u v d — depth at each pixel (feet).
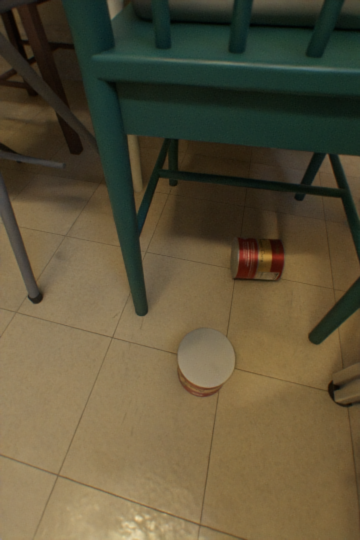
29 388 1.570
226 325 1.803
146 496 1.280
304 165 2.890
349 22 0.786
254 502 1.264
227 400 1.529
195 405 1.515
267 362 1.655
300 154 3.017
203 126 0.839
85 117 3.565
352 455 1.370
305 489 1.291
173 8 0.829
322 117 0.755
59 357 1.679
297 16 0.795
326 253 2.165
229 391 1.557
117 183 1.019
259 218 2.406
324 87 0.667
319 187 1.610
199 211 2.462
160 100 0.798
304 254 2.160
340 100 0.714
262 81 0.680
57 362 1.660
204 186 2.678
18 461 1.363
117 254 2.169
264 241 1.852
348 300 1.343
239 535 1.197
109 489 1.296
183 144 3.145
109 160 0.943
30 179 2.767
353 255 2.151
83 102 3.838
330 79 0.651
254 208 2.485
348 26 0.797
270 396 1.539
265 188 1.659
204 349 1.383
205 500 1.270
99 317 1.842
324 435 1.423
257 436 1.423
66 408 1.507
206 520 1.228
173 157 2.395
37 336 1.761
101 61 0.709
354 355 1.675
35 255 2.167
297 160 2.947
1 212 1.458
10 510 1.249
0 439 1.420
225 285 1.990
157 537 1.195
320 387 1.565
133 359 1.671
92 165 2.905
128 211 1.136
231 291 1.959
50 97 1.471
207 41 0.751
